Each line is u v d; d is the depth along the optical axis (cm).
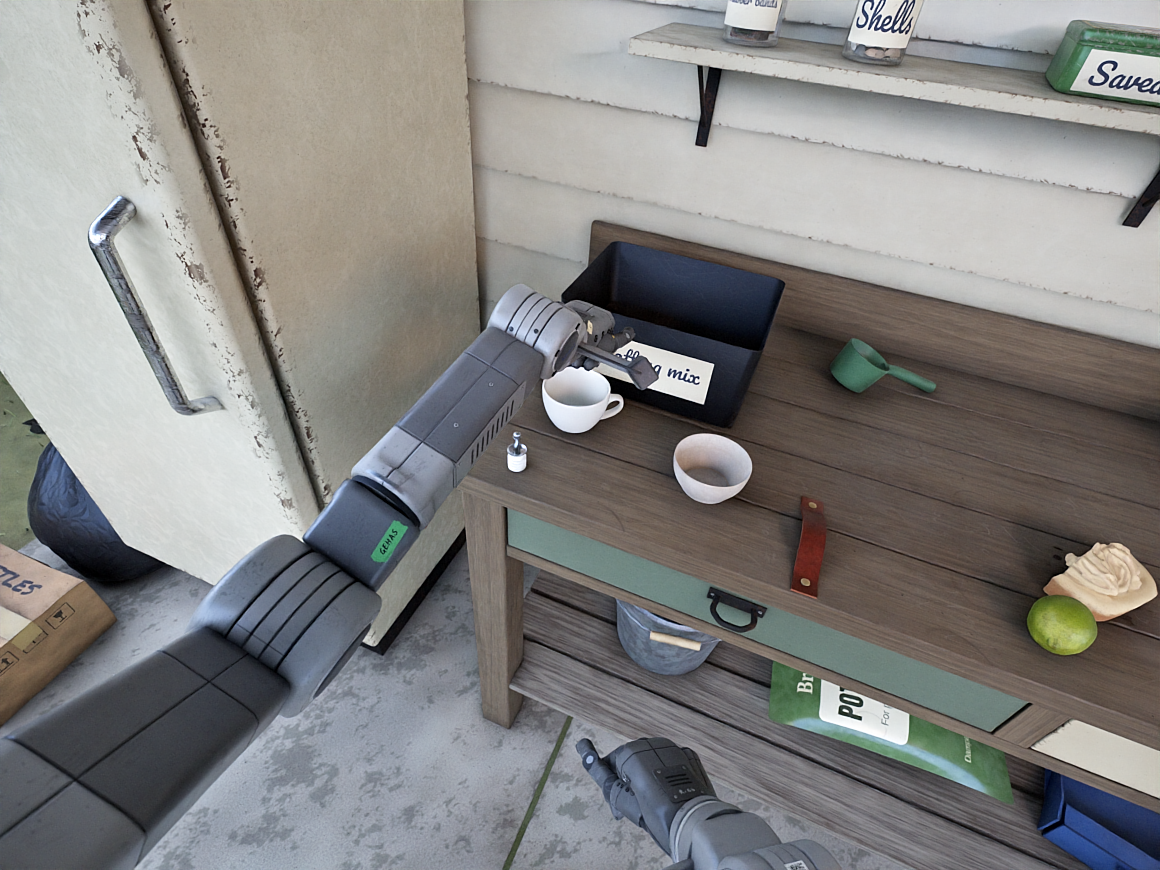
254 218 72.4
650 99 100.1
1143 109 64.3
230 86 64.7
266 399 83.1
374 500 41.7
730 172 102.7
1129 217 84.9
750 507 76.2
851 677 78.5
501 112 112.0
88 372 93.1
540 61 103.4
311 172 78.4
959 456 87.0
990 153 87.2
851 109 90.6
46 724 24.4
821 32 87.1
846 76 70.9
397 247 99.8
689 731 117.2
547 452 81.2
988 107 67.7
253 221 72.4
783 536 73.0
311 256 82.8
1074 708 60.8
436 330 119.5
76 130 61.3
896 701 77.7
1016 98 66.3
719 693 123.4
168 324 76.4
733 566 69.0
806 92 91.5
